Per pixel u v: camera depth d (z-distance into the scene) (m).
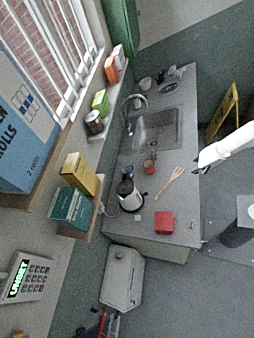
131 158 1.298
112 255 1.232
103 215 1.159
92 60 1.005
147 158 1.218
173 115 1.394
